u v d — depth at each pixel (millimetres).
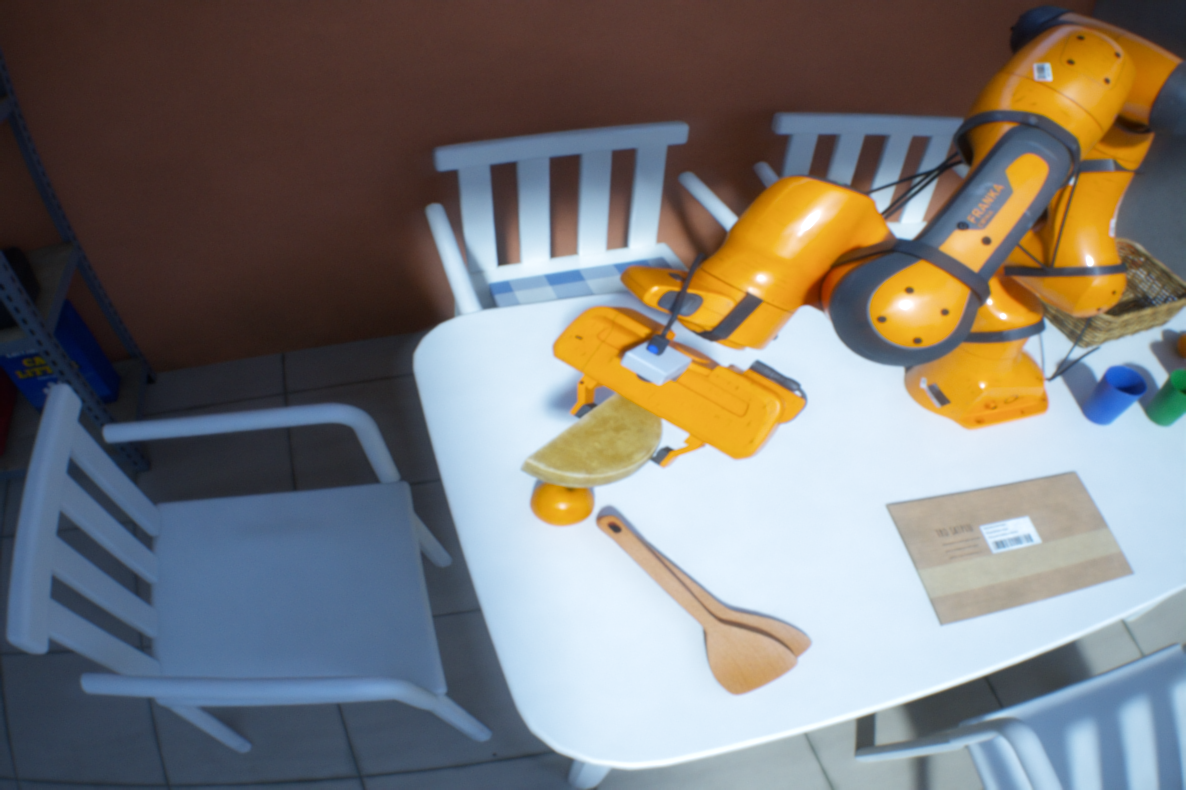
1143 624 1518
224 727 1168
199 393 1993
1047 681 1430
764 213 614
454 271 1404
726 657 805
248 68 1364
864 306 539
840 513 971
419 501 1776
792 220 602
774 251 610
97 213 1544
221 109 1429
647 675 806
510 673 803
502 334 1194
